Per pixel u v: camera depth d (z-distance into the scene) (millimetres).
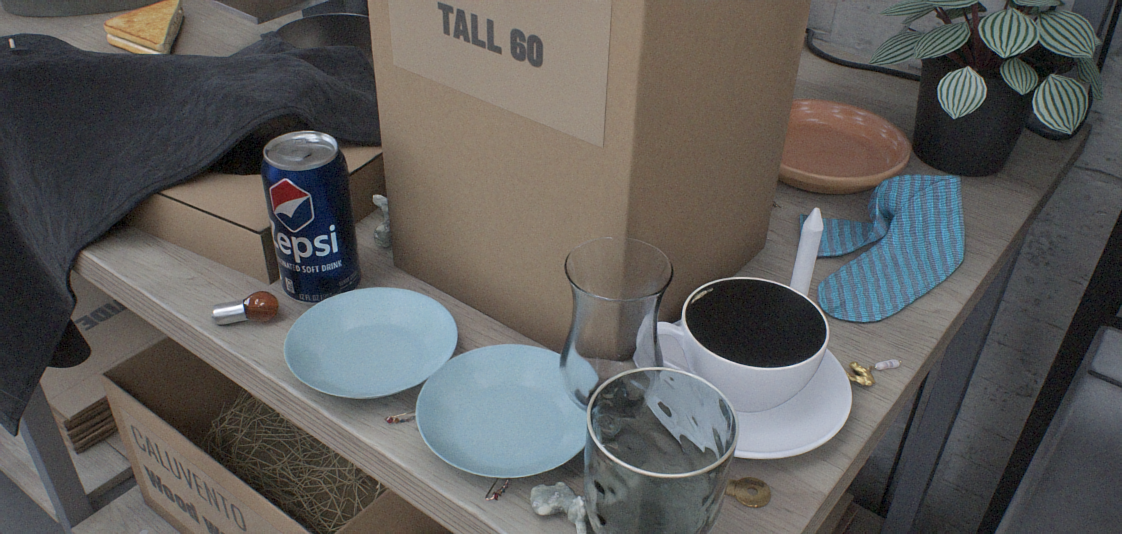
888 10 889
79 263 784
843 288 760
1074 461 821
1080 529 762
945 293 767
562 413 636
